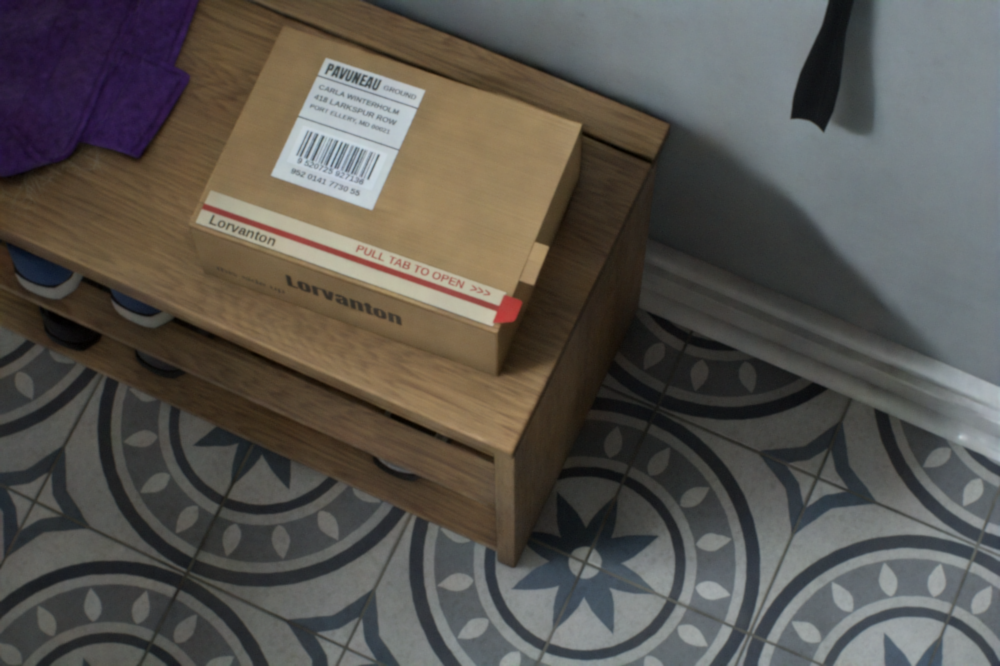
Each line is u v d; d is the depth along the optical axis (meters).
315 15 2.199
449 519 2.455
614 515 2.495
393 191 2.007
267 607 2.454
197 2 2.202
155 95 2.156
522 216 1.999
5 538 2.479
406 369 2.064
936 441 2.529
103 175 2.134
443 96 2.043
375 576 2.468
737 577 2.470
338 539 2.483
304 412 2.335
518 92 2.168
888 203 2.171
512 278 1.977
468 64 2.179
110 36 2.177
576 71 2.213
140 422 2.531
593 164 2.141
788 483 2.510
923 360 2.441
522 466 2.193
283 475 2.510
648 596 2.462
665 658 2.436
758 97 2.099
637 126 2.156
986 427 2.499
